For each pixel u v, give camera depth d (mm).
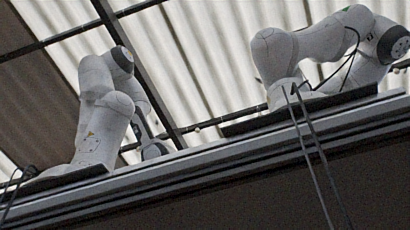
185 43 2850
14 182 3619
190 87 3112
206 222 783
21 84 3015
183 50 2862
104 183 718
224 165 656
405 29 999
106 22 2487
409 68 3056
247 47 2864
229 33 2821
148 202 684
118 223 770
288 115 685
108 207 680
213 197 729
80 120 1131
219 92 3122
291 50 945
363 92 658
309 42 966
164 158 729
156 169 696
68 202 717
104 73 1203
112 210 684
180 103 3196
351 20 980
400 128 584
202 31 2790
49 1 2621
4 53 2836
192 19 2710
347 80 1142
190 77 3022
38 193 787
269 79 989
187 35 2822
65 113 3216
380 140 606
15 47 2803
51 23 2692
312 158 627
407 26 2818
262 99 3186
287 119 691
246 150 651
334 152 621
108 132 1018
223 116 3246
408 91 3184
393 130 586
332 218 795
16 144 3398
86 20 2717
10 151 3475
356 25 981
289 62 956
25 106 3146
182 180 671
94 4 2408
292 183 712
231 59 2927
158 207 741
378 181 721
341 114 652
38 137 3391
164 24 2736
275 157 639
